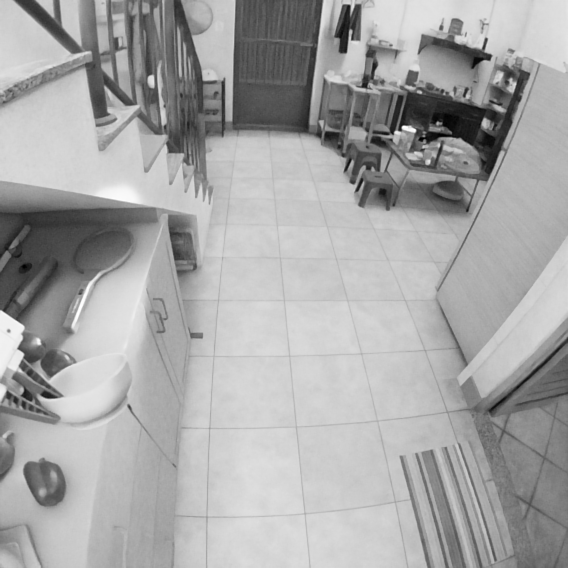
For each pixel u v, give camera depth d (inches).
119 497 24.51
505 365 52.50
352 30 128.45
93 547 17.92
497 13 116.84
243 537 43.22
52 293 33.06
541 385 52.29
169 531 38.81
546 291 43.70
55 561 15.49
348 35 120.25
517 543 41.31
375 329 75.64
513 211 54.04
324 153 146.98
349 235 101.32
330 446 55.42
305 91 156.42
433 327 77.36
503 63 132.74
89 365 17.14
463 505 47.38
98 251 38.69
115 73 27.11
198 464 51.03
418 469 52.49
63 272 35.54
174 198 51.39
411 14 121.98
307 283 84.62
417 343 73.53
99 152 23.29
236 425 56.91
